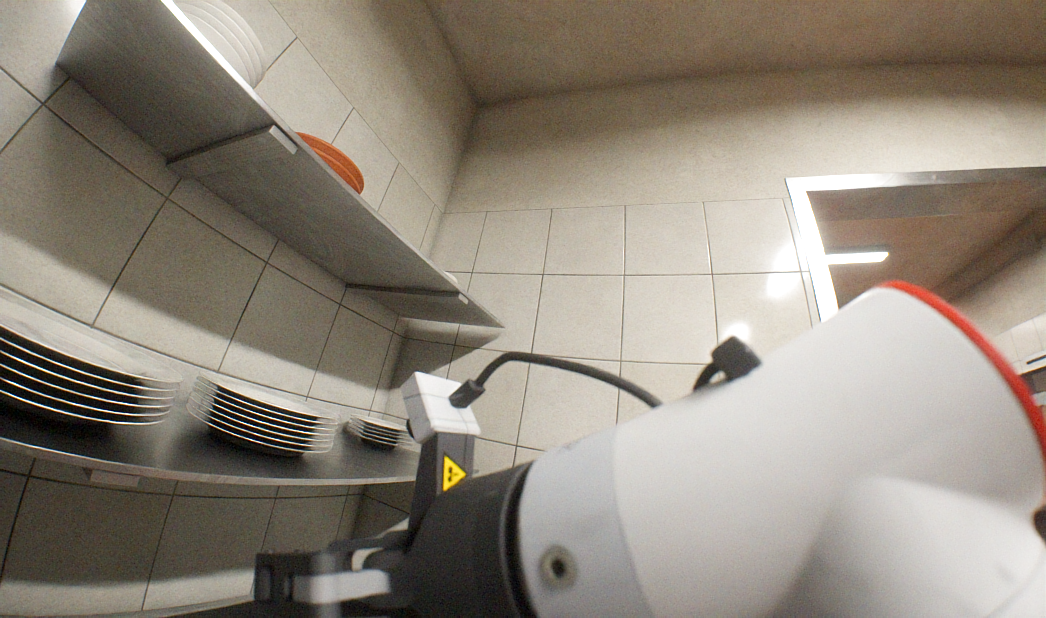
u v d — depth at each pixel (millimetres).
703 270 771
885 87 844
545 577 79
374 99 863
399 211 944
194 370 435
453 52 1226
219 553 392
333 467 387
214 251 489
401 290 692
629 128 1092
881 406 59
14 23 226
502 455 684
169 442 244
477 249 1019
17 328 184
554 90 1298
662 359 696
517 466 130
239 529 436
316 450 382
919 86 799
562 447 121
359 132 813
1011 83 664
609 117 1148
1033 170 531
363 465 448
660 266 813
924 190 670
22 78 244
